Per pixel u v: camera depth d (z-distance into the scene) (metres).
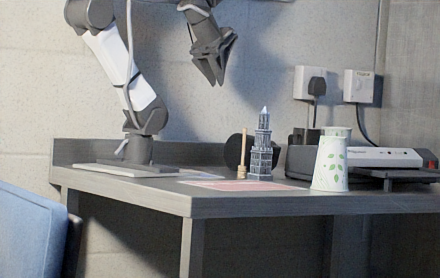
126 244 2.418
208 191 1.941
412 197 2.167
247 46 2.581
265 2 2.604
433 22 2.687
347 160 2.264
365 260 2.880
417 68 2.726
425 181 2.414
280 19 2.636
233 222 2.598
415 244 2.715
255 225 2.641
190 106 2.494
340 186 2.100
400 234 2.758
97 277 2.379
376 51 2.843
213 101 2.533
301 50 2.685
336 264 2.735
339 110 2.780
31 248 1.503
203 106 2.516
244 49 2.576
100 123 2.352
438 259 2.652
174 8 2.445
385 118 2.814
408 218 2.737
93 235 2.364
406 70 2.757
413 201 2.170
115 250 2.401
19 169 2.243
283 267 2.706
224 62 2.345
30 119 2.249
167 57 2.444
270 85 2.634
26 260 1.510
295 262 2.729
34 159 2.262
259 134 2.239
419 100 2.717
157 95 2.210
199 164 2.503
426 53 2.703
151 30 2.412
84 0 2.093
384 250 2.804
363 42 2.812
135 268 2.437
